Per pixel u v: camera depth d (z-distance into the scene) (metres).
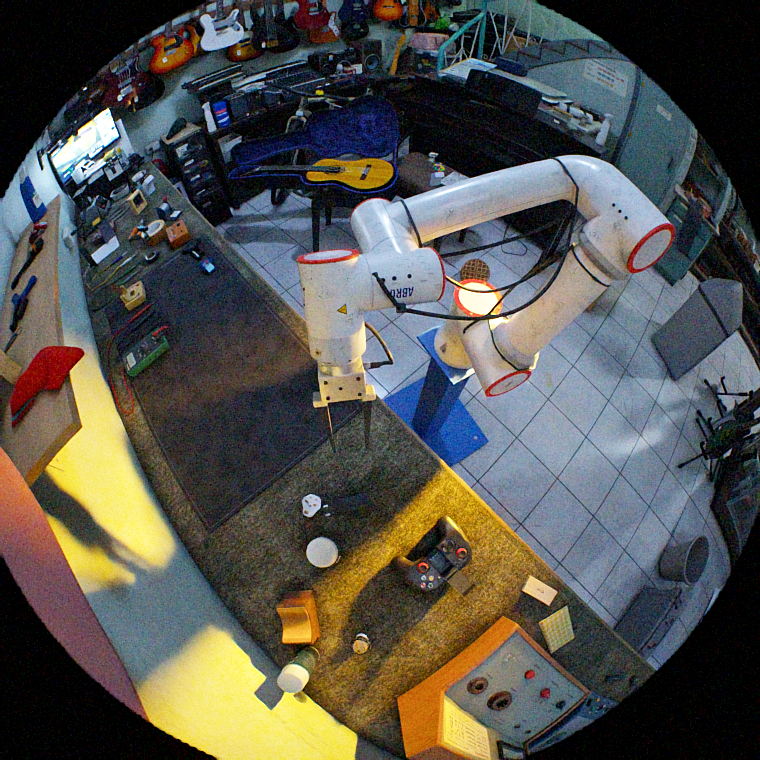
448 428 1.595
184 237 1.082
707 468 1.402
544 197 0.455
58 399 0.282
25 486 0.178
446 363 0.910
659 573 1.170
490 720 0.396
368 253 0.430
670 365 1.696
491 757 0.245
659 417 1.589
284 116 2.274
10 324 0.328
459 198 0.451
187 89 1.533
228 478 0.731
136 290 0.966
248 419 0.796
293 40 1.702
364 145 1.708
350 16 1.594
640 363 1.757
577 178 0.421
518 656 0.471
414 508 0.705
